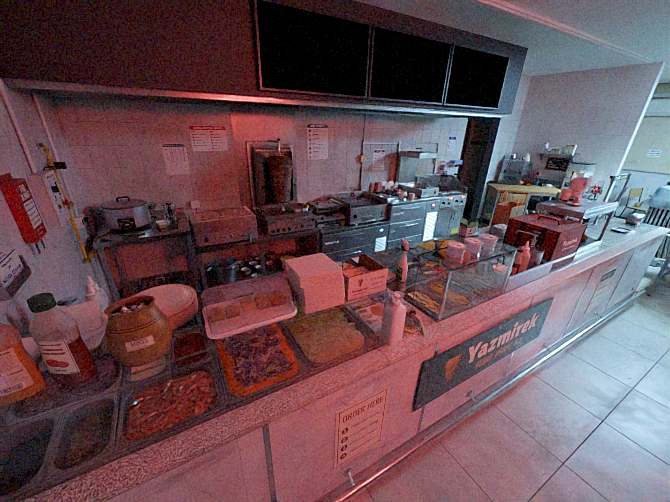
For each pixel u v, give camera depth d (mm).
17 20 1509
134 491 857
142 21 1744
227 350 1271
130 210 2538
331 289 1060
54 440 905
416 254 2303
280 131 3401
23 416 1008
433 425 1825
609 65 4281
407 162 4391
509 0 2226
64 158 2335
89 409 1032
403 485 1606
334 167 3943
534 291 1823
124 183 2837
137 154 2804
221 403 1039
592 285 2461
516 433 1899
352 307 1610
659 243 3159
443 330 1448
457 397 1862
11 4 1481
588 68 4525
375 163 4259
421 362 1449
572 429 1935
